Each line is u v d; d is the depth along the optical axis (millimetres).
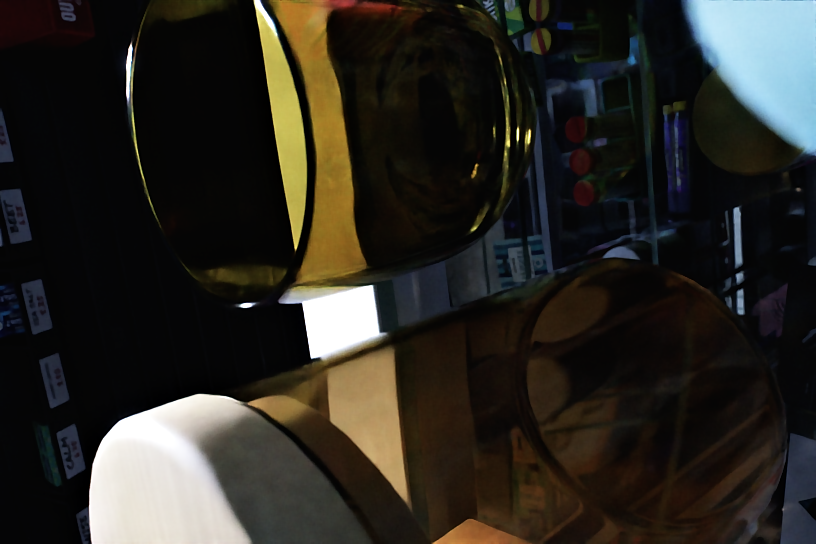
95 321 1543
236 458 89
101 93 1513
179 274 1656
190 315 1681
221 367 1745
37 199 1436
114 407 1582
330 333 283
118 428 107
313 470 90
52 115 1452
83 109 1489
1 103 1255
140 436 99
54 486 1388
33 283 1297
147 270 1603
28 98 1415
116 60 1532
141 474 101
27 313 1282
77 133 1483
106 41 1531
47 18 1430
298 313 1893
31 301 1291
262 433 94
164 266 1630
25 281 1282
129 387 1587
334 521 85
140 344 1600
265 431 94
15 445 1427
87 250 1509
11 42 1386
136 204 1578
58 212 1465
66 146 1469
